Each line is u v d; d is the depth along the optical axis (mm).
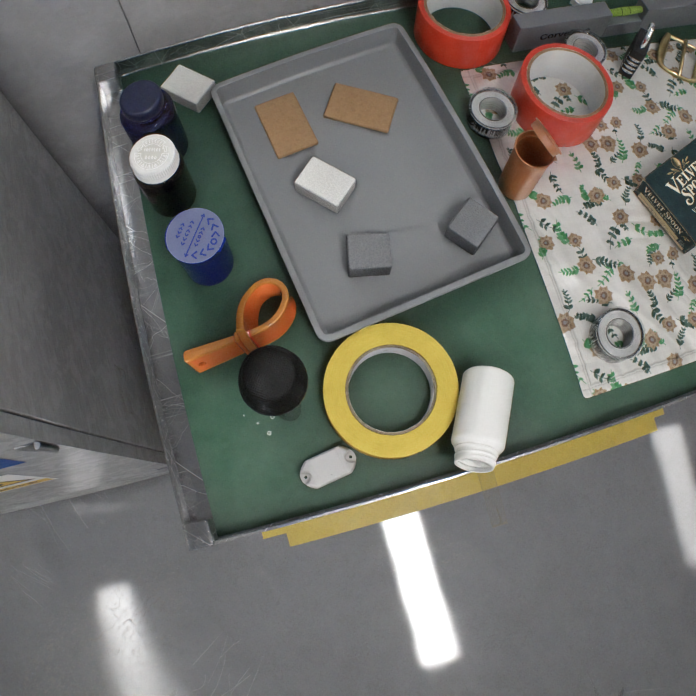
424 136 670
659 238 648
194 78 664
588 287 636
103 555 1339
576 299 633
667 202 620
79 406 740
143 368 1116
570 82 685
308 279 635
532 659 1295
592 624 1310
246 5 724
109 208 1104
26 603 1311
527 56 635
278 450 602
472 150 636
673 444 1396
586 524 1359
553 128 638
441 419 585
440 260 640
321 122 672
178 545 1347
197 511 589
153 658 1292
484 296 634
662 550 1344
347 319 627
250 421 607
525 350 623
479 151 668
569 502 1370
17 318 618
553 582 1332
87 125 856
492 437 545
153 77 688
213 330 625
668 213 623
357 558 1345
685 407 1415
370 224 647
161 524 1356
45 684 1271
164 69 690
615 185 661
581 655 1295
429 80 656
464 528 1359
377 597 1327
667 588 1325
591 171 664
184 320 627
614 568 1337
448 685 1284
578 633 1306
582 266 640
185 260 565
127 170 663
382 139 668
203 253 566
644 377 617
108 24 681
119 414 897
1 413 533
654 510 1364
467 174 660
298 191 648
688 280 639
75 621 1305
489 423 549
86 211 984
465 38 641
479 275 608
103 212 1111
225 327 626
